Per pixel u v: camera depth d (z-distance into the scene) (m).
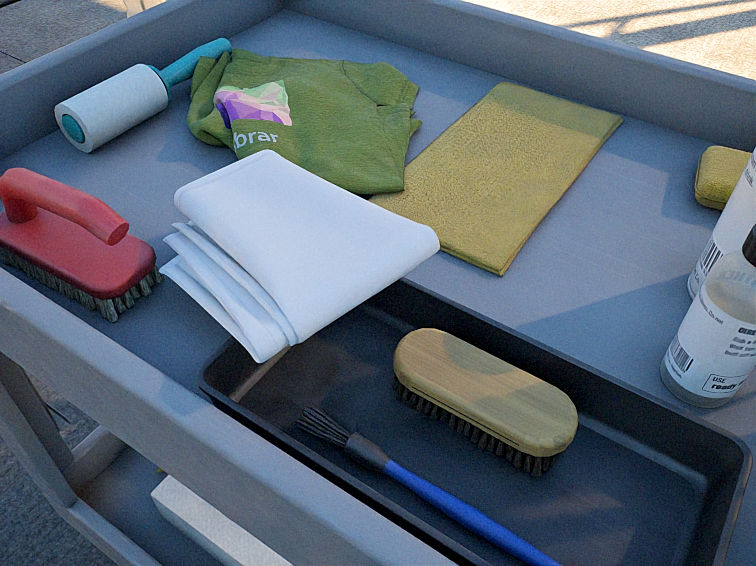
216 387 0.444
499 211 0.607
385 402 0.461
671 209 0.623
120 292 0.498
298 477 0.348
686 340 0.444
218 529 0.884
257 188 0.515
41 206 0.491
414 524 0.357
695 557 0.373
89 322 0.514
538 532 0.397
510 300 0.537
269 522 0.385
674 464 0.428
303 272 0.397
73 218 0.475
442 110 0.744
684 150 0.694
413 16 0.822
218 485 0.400
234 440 0.363
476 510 0.393
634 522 0.402
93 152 0.676
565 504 0.410
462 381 0.427
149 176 0.648
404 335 0.505
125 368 0.396
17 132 0.668
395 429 0.446
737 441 0.395
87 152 0.673
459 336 0.483
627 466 0.429
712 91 0.674
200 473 0.407
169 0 0.776
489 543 0.392
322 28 0.888
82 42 0.697
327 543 0.347
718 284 0.442
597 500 0.412
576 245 0.585
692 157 0.685
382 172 0.637
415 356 0.441
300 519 0.349
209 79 0.747
